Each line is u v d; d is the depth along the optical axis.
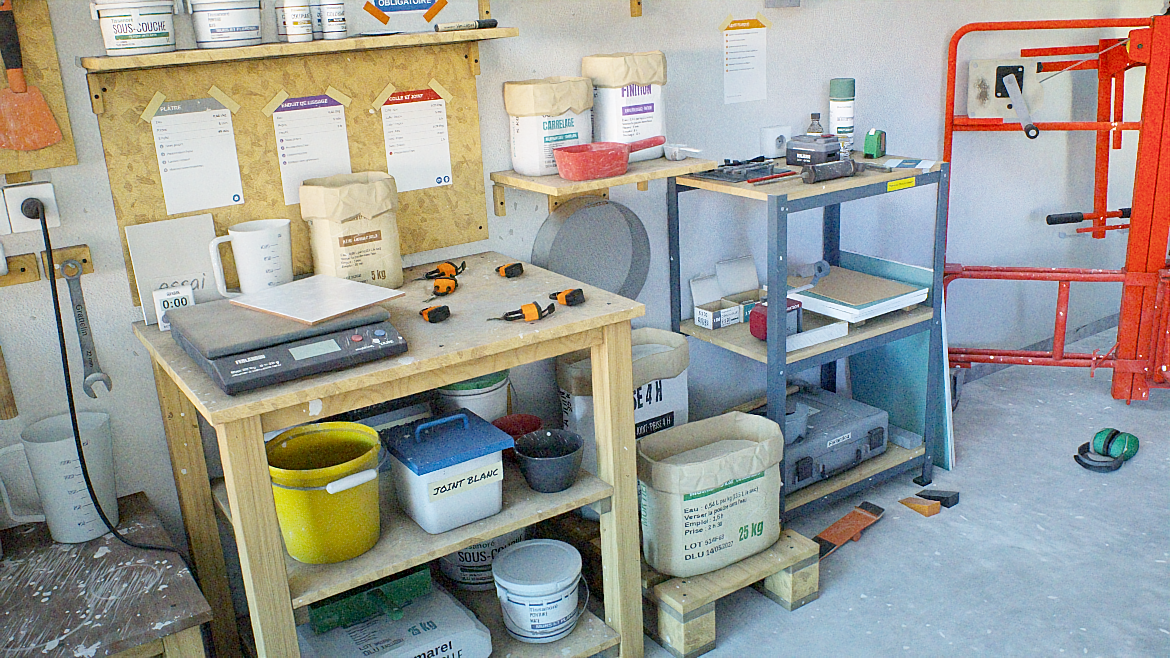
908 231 3.224
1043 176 3.564
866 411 2.790
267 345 1.642
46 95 1.784
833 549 2.555
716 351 2.880
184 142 1.953
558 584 2.046
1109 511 2.688
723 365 2.908
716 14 2.607
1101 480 2.854
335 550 1.774
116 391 2.003
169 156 1.944
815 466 2.643
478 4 2.232
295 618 1.701
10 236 1.836
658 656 2.205
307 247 2.139
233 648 2.185
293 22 1.876
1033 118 3.455
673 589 2.190
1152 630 2.191
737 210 2.801
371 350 1.666
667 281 2.722
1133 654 2.118
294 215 2.108
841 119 2.765
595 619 2.175
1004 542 2.571
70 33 1.814
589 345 1.911
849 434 2.700
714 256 2.794
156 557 1.812
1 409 1.826
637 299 2.679
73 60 1.827
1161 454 2.985
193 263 1.990
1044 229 3.642
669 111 2.595
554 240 2.385
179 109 1.934
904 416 3.031
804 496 2.610
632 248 2.612
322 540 1.761
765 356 2.459
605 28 2.433
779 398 2.461
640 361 2.393
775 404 2.461
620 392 1.966
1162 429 3.147
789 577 2.309
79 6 1.812
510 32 2.078
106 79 1.853
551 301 1.972
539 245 2.425
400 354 1.719
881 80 2.998
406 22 2.158
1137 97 3.788
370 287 1.871
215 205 2.014
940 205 2.632
